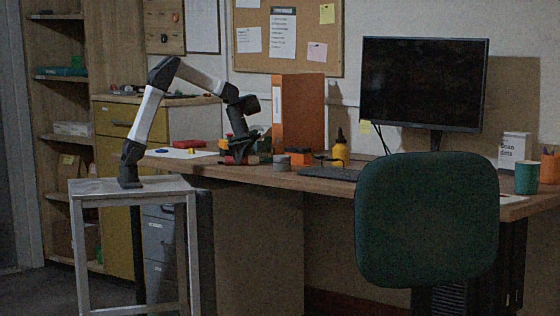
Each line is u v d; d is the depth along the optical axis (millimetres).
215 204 3298
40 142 4395
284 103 3377
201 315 3437
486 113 3237
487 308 2804
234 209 3385
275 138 3424
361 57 3511
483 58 2996
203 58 4032
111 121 3935
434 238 2353
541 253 3231
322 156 3433
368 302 3756
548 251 3212
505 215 2490
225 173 3119
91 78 4016
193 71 3032
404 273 2346
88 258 4435
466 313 2694
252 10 3777
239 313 3511
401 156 2291
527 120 3146
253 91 3895
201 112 3935
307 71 3665
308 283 3956
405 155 2295
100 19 4000
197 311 3087
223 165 3217
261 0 3735
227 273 3415
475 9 3170
